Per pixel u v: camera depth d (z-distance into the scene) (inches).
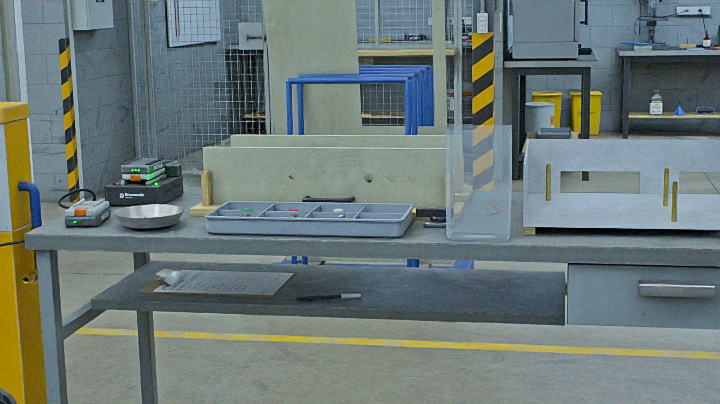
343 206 96.20
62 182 293.82
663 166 101.19
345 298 100.52
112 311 190.43
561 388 149.12
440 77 182.22
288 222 90.49
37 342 109.92
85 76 298.33
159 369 160.13
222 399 147.66
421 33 420.14
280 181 99.90
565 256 85.54
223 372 158.28
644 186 101.82
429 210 93.59
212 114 405.26
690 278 84.52
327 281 107.03
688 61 388.40
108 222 97.89
